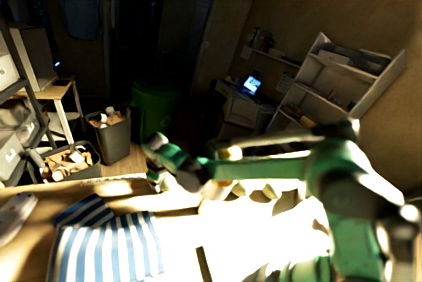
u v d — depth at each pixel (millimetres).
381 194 93
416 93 892
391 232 89
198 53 2555
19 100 1138
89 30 1642
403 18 887
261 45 1986
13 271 204
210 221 420
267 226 452
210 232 394
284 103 1645
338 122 157
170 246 337
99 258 230
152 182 368
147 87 1379
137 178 457
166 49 3657
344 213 114
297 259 276
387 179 1084
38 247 244
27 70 788
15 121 1088
